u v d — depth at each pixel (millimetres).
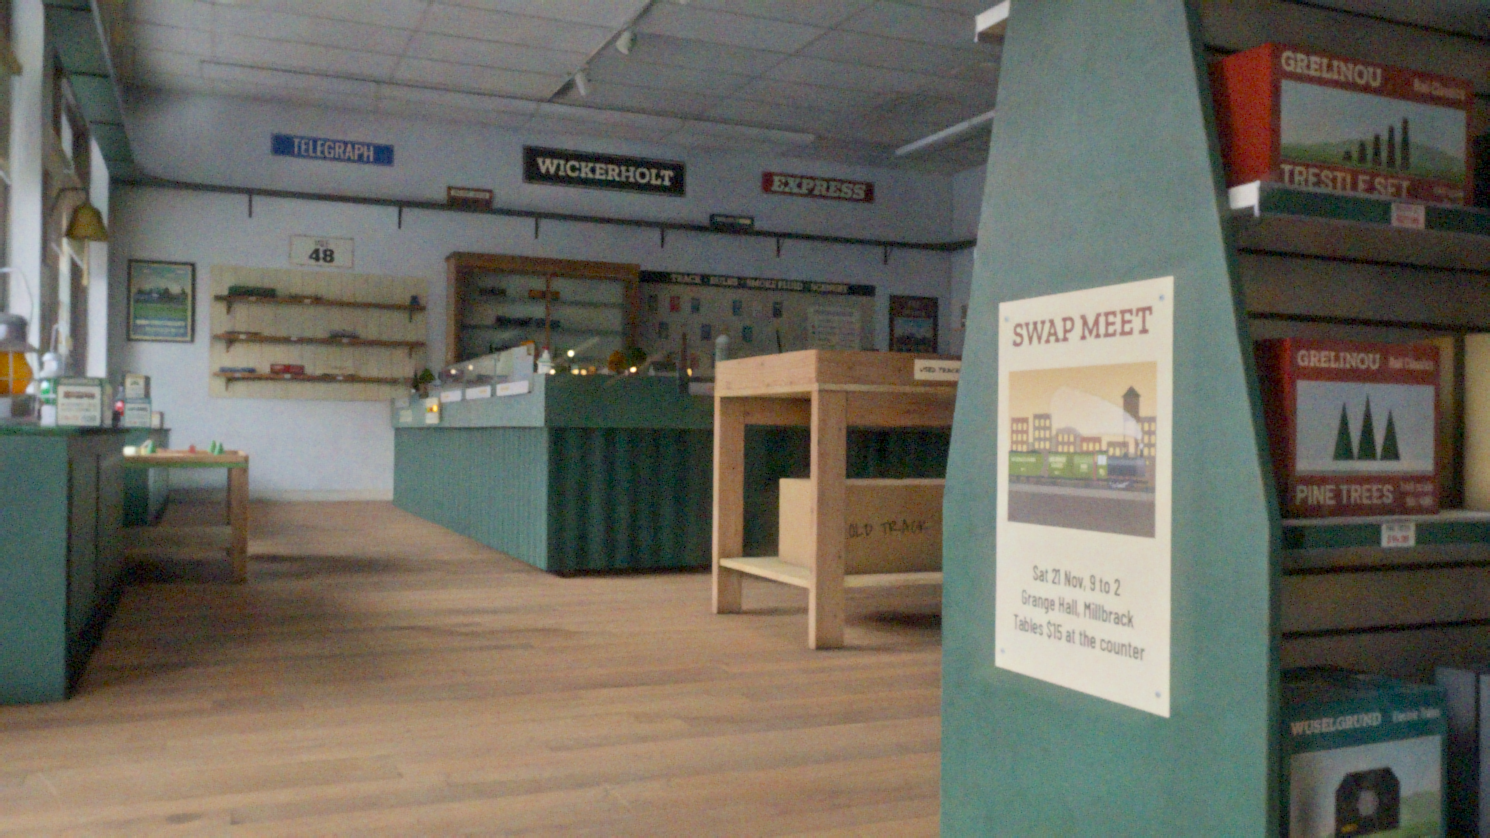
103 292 9193
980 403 1568
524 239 10841
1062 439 1415
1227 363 1188
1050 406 1436
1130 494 1310
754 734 2421
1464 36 1635
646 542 5103
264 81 9207
